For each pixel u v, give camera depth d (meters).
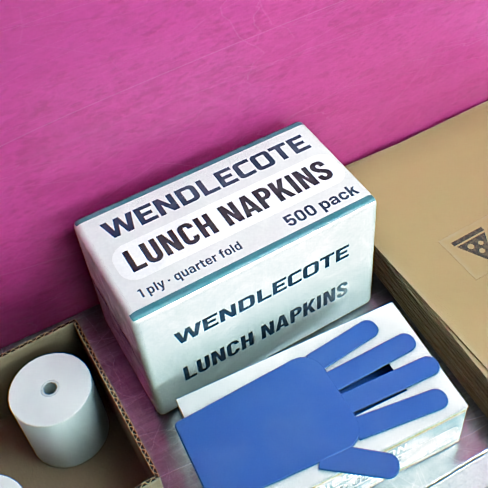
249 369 0.738
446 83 0.936
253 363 0.806
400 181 0.907
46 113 0.688
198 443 0.689
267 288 0.737
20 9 0.617
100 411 0.742
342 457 0.675
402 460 0.717
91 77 0.688
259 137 0.837
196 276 0.693
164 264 0.704
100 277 0.722
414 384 0.719
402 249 0.841
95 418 0.730
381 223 0.866
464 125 0.963
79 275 0.832
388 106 0.910
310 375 0.728
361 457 0.675
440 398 0.708
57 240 0.786
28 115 0.680
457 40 0.897
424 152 0.936
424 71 0.902
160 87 0.731
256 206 0.745
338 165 0.776
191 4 0.692
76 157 0.734
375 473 0.665
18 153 0.699
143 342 0.689
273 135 0.807
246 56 0.759
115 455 0.752
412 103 0.928
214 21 0.715
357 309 0.854
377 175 0.914
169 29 0.696
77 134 0.718
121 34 0.676
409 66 0.884
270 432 0.693
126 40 0.682
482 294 0.799
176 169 0.806
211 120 0.788
